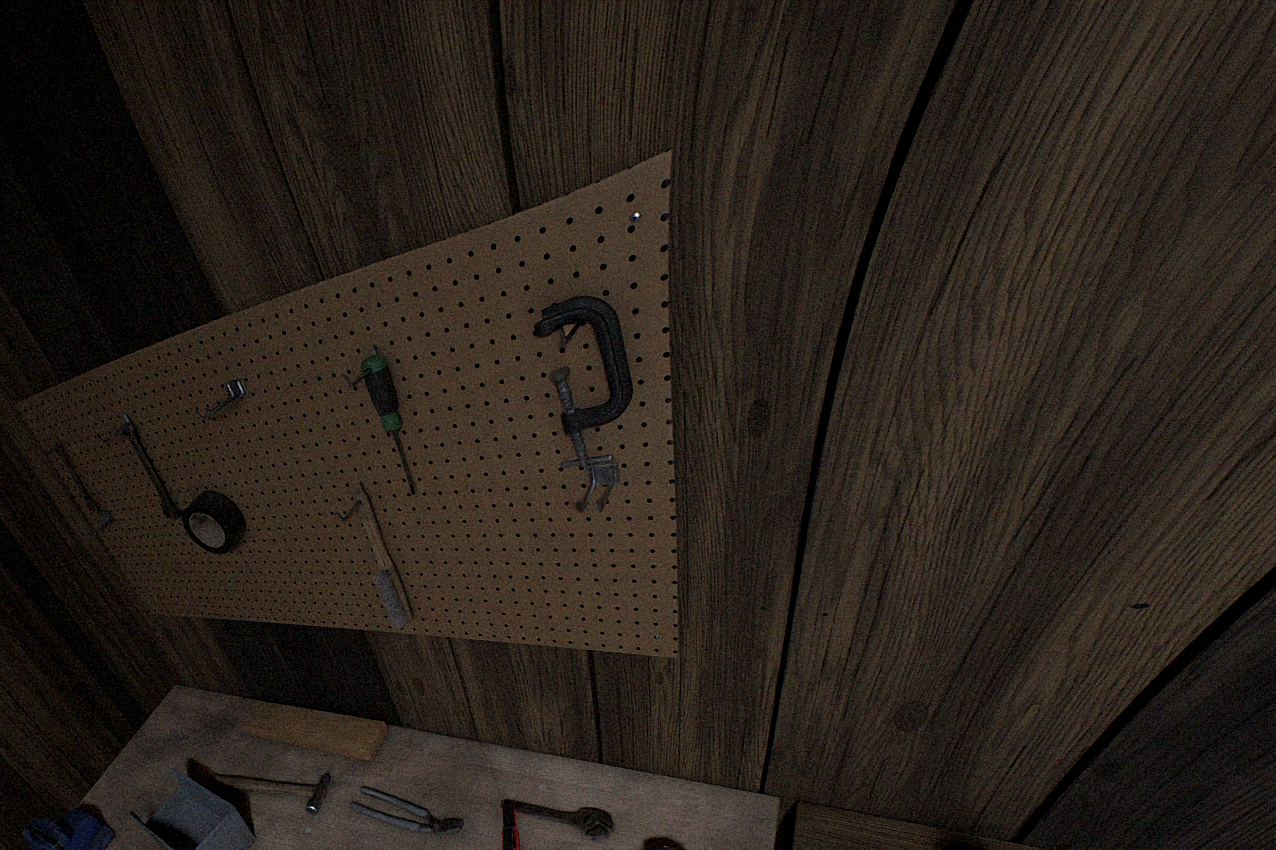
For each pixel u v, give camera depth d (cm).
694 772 99.8
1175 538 53.8
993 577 59.9
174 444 113.5
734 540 70.1
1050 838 75.9
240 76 64.1
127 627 187.0
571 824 105.6
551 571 86.9
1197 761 64.2
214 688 183.7
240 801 148.3
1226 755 63.1
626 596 82.2
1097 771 68.3
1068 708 65.3
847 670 73.3
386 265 68.8
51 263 99.4
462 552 94.3
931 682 69.3
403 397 80.8
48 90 77.3
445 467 85.1
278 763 151.7
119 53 69.2
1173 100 42.1
